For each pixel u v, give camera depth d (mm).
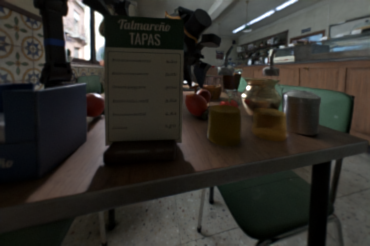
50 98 170
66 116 197
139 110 214
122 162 188
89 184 153
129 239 703
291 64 2379
